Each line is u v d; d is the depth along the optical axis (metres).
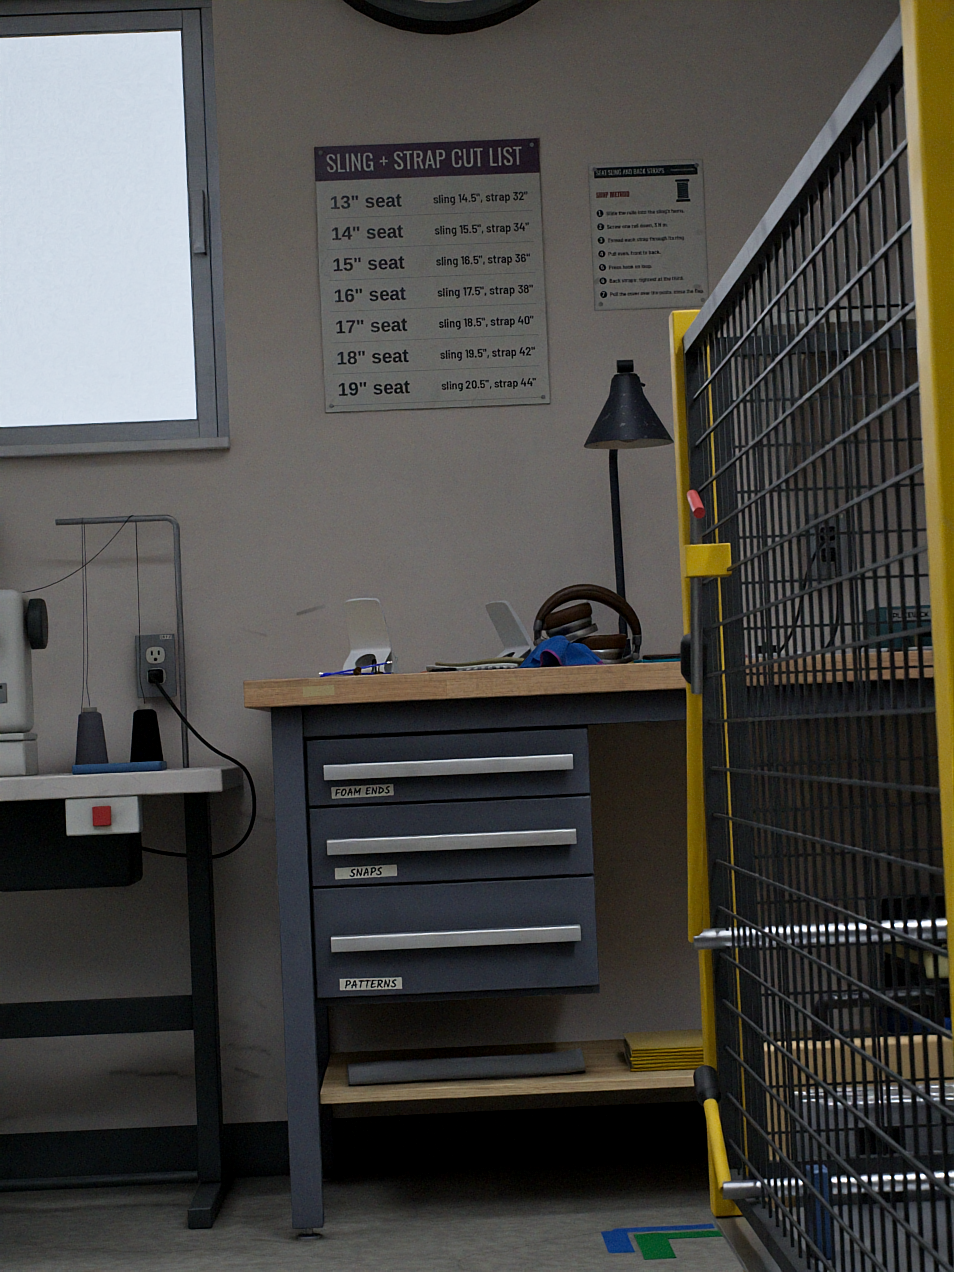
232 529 4.987
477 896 4.319
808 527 2.112
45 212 5.147
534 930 4.285
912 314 4.606
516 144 5.021
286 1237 4.321
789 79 5.041
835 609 5.007
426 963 4.314
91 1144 4.938
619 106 5.032
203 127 5.151
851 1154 2.974
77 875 4.654
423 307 5.006
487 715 4.327
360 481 4.995
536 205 5.017
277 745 4.306
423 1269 4.012
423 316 5.005
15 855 4.653
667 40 5.038
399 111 5.022
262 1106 4.950
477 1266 4.017
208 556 4.984
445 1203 4.570
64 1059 4.945
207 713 4.974
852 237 5.033
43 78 5.156
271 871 4.966
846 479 1.950
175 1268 4.105
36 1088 4.942
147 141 5.156
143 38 5.163
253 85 5.018
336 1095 4.337
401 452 4.999
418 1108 4.956
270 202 5.010
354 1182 4.829
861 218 5.034
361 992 4.310
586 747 4.332
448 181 5.015
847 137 1.859
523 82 5.029
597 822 4.983
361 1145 4.949
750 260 2.337
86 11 5.152
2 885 4.651
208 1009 4.691
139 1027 4.707
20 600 4.639
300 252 5.008
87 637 4.898
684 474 2.914
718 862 2.850
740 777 2.914
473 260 5.011
